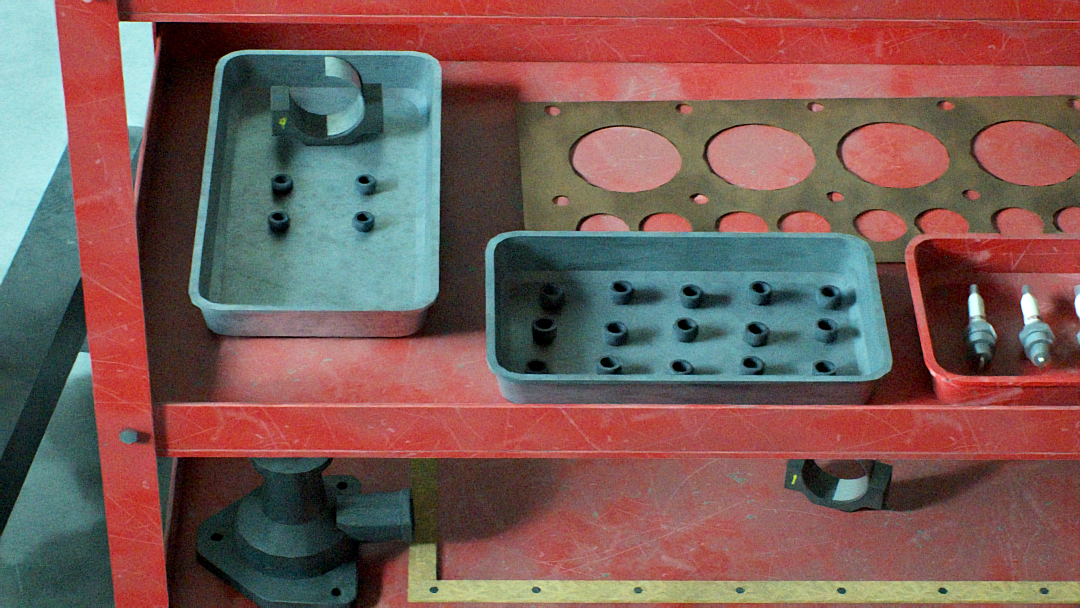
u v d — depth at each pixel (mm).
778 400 1851
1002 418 1813
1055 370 1894
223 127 2060
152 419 1794
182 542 2231
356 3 1601
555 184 2044
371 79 2119
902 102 2135
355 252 1975
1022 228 2020
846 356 1900
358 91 2045
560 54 2164
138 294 1728
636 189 2045
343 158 2061
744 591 2199
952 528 2264
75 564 2401
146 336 1904
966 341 1896
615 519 2263
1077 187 2057
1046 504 2289
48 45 3005
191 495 2273
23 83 2950
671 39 2157
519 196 2035
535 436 1815
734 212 2025
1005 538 2257
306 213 2009
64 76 1624
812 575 2219
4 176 2824
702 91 2143
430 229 1947
